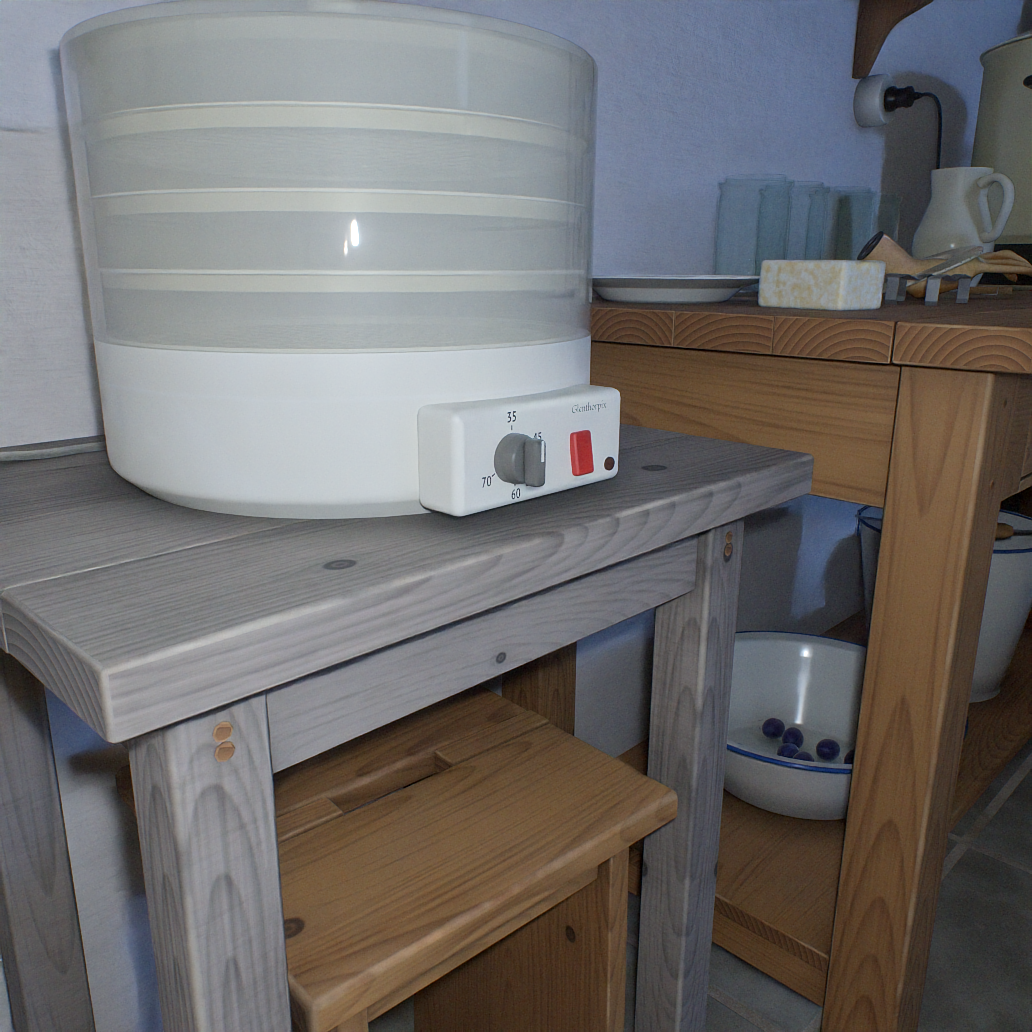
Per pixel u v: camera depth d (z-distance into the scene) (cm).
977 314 76.0
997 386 66.7
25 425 71.1
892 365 71.8
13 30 65.3
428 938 53.6
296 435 47.6
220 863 41.0
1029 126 149.2
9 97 66.0
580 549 49.9
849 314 75.1
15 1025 75.2
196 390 48.0
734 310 80.9
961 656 73.5
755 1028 101.7
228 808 40.7
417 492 49.5
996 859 131.0
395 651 47.5
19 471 61.5
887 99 153.7
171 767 38.5
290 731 43.6
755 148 137.0
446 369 48.4
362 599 39.5
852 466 75.7
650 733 74.6
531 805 66.5
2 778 66.4
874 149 164.9
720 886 96.3
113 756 81.8
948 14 176.1
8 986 74.1
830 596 189.9
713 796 75.0
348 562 43.1
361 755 73.2
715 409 84.1
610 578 60.2
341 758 72.7
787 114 141.6
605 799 67.3
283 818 64.8
